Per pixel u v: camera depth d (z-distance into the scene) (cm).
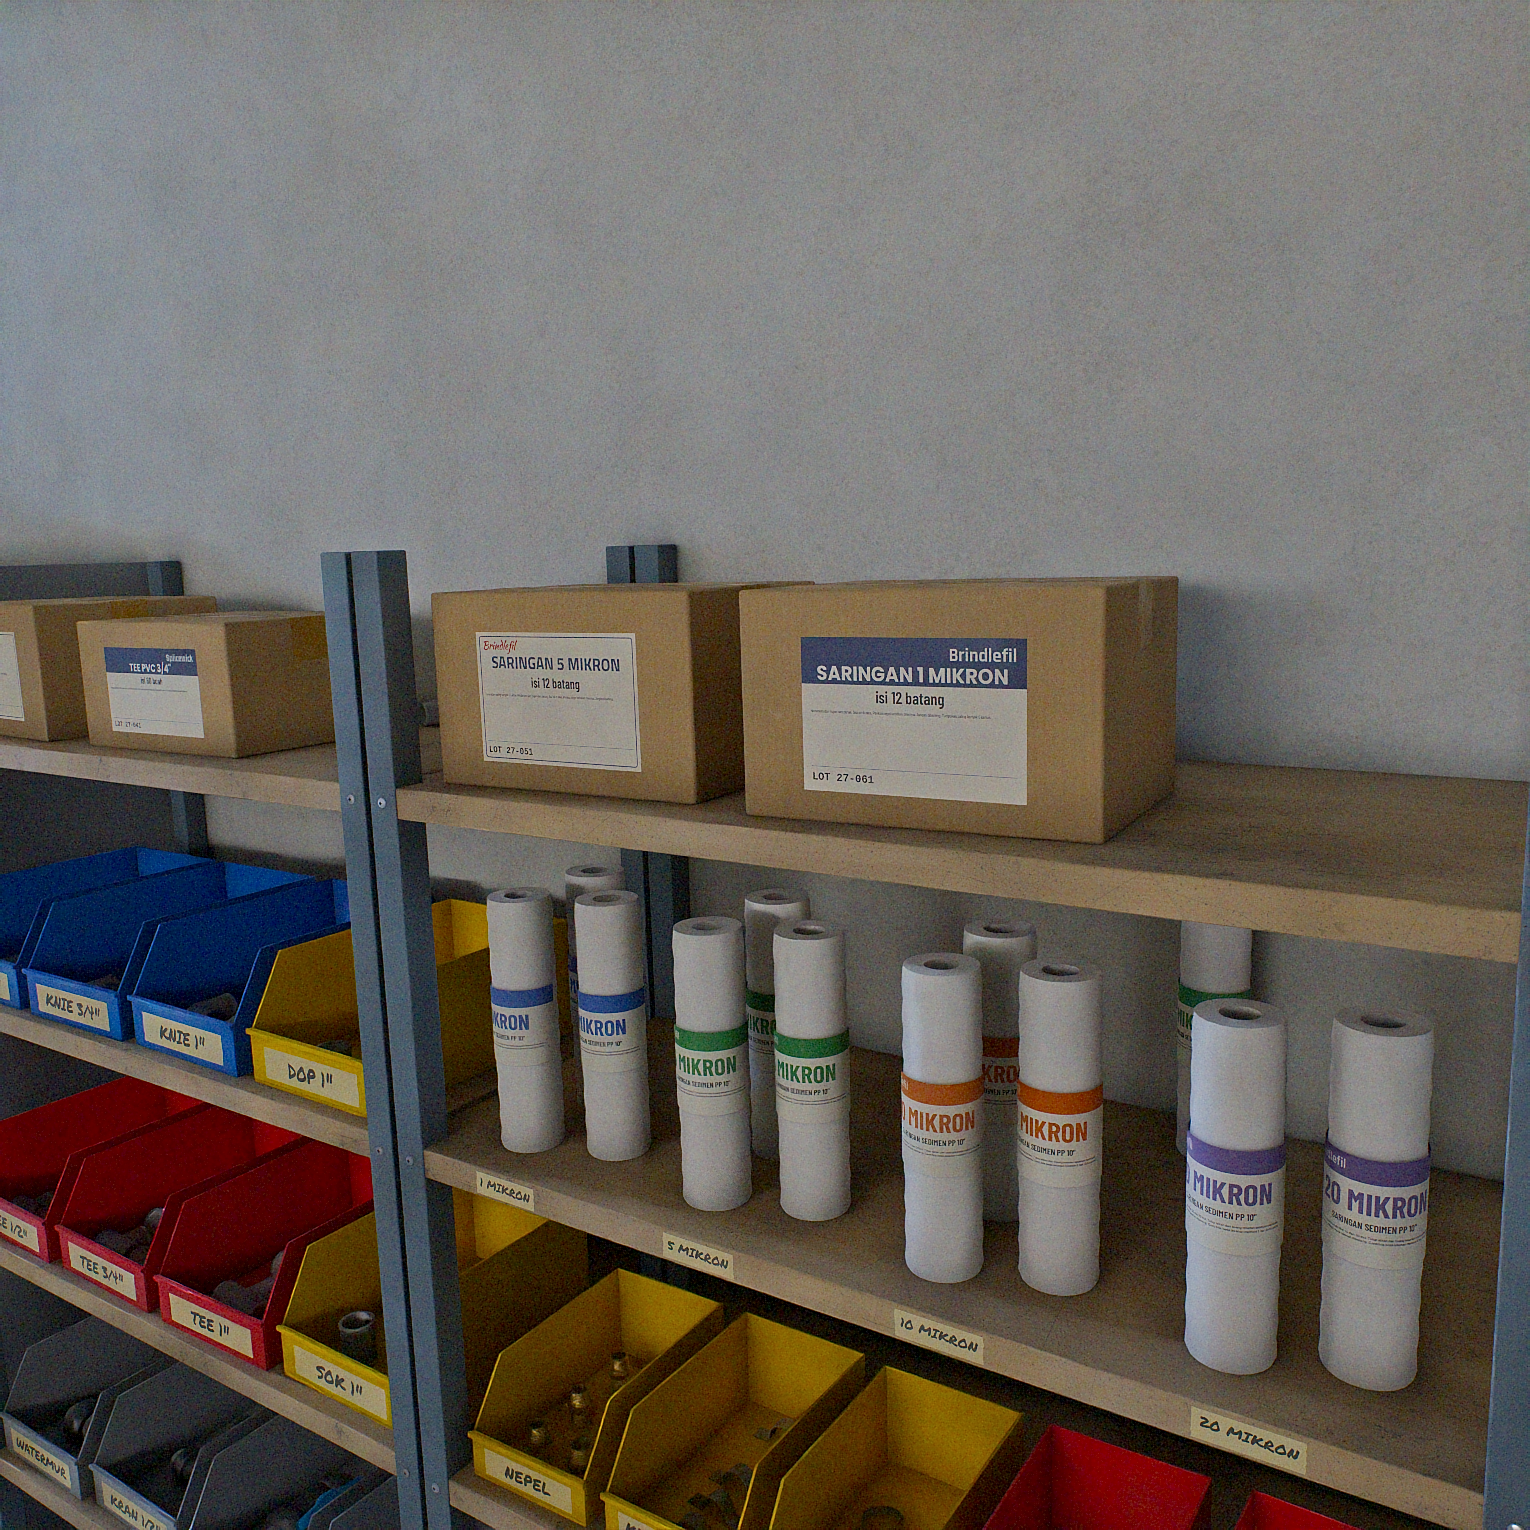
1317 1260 105.0
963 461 135.1
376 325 179.1
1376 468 114.2
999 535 134.2
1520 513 108.8
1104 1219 112.3
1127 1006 134.2
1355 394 114.2
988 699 94.4
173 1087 153.0
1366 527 115.3
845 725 100.4
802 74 138.6
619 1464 127.0
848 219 138.1
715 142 145.6
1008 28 126.0
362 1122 136.0
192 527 208.6
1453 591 112.3
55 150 213.6
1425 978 118.2
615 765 114.7
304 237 184.3
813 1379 140.1
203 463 204.6
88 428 220.3
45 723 163.4
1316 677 119.4
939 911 144.6
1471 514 110.7
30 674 163.9
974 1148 102.1
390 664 122.2
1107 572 128.6
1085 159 123.8
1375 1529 124.8
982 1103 102.6
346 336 182.7
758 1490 120.5
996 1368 96.6
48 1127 198.4
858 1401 129.1
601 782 115.8
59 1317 212.2
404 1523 140.3
